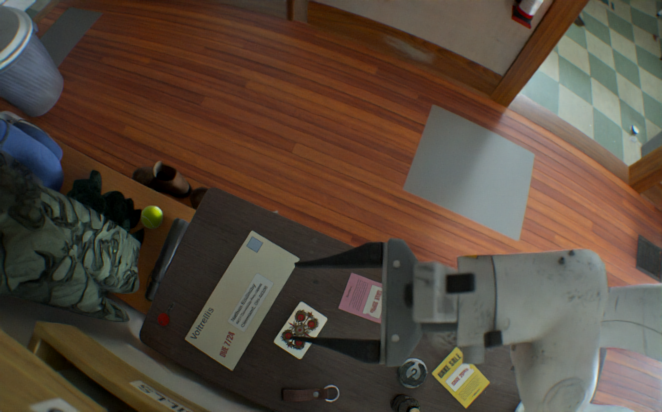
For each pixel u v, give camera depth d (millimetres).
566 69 1997
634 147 1879
